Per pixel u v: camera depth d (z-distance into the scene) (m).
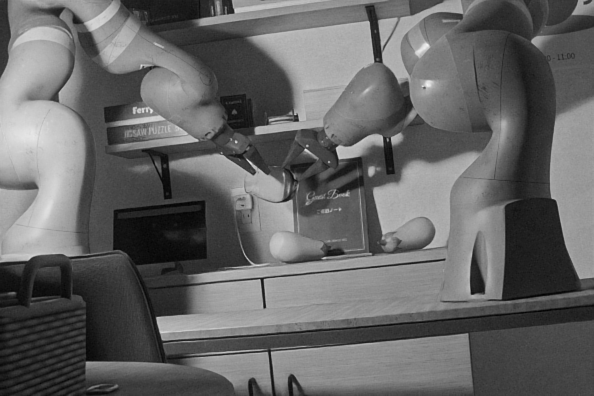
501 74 1.453
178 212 2.344
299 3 2.258
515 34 1.502
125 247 2.313
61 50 1.805
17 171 1.682
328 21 2.381
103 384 0.923
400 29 2.413
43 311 0.640
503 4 1.653
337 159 2.182
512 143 1.454
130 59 1.993
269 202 2.443
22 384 0.605
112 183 2.507
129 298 1.156
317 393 2.048
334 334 1.411
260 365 2.069
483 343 2.349
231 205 2.457
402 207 2.393
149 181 2.492
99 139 2.518
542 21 1.847
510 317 1.346
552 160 2.343
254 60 2.465
